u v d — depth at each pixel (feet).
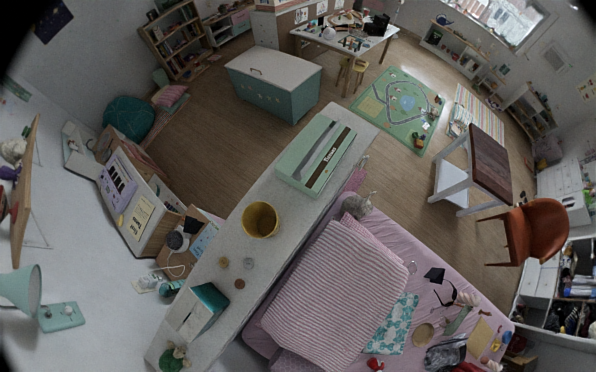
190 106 5.274
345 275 1.826
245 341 2.341
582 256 2.306
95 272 1.201
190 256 2.535
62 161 1.478
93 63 2.225
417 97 5.854
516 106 6.122
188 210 2.684
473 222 4.879
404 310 2.473
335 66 5.954
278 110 4.778
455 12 4.444
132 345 0.994
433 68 6.602
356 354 1.595
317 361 1.643
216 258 1.200
